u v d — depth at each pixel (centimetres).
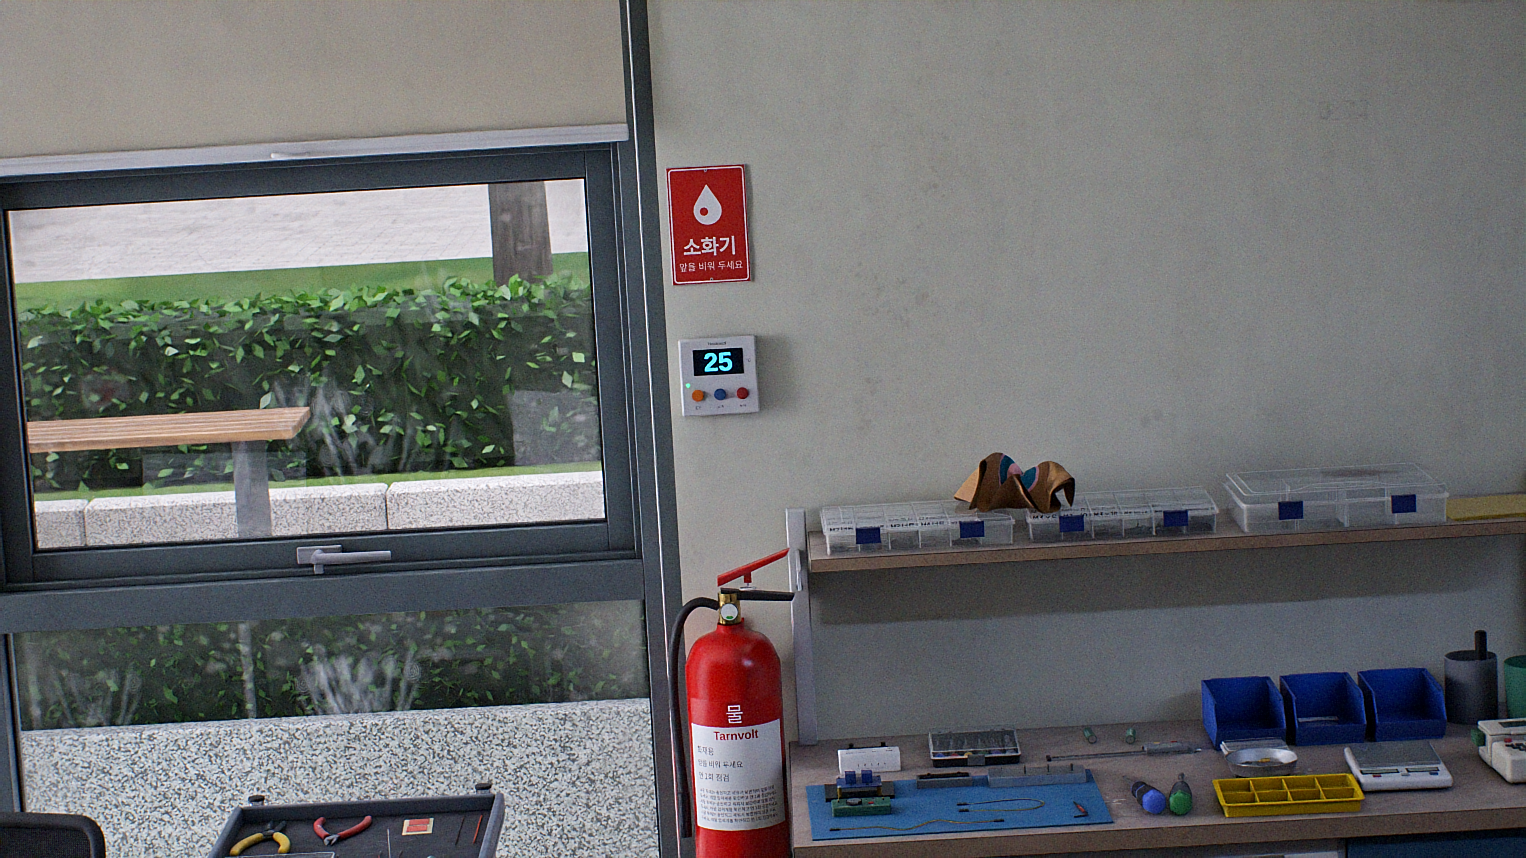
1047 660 538.8
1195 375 531.8
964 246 528.6
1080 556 512.8
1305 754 515.3
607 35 521.4
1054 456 533.7
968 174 526.9
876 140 526.0
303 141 523.3
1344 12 523.2
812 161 526.5
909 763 523.0
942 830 484.6
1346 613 537.8
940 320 530.4
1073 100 525.1
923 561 512.8
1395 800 487.9
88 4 520.4
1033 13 523.1
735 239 528.0
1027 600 537.3
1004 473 523.3
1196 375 531.8
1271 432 533.2
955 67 524.3
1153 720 540.3
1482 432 533.3
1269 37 523.7
